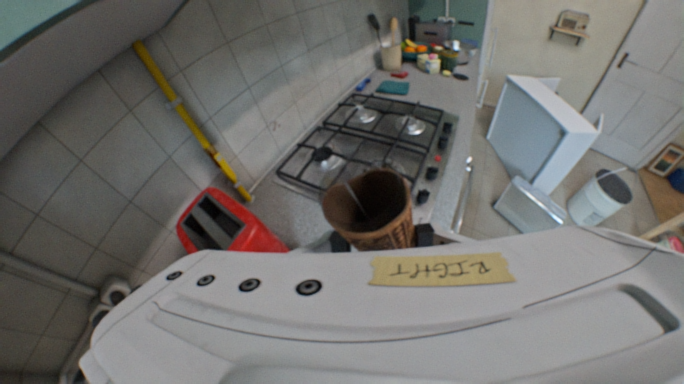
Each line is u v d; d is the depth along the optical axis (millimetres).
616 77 734
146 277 431
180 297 59
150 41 269
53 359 199
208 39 370
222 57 424
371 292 51
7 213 135
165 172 419
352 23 767
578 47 891
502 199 1185
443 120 678
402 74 940
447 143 589
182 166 455
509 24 1205
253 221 363
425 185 537
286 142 753
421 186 538
